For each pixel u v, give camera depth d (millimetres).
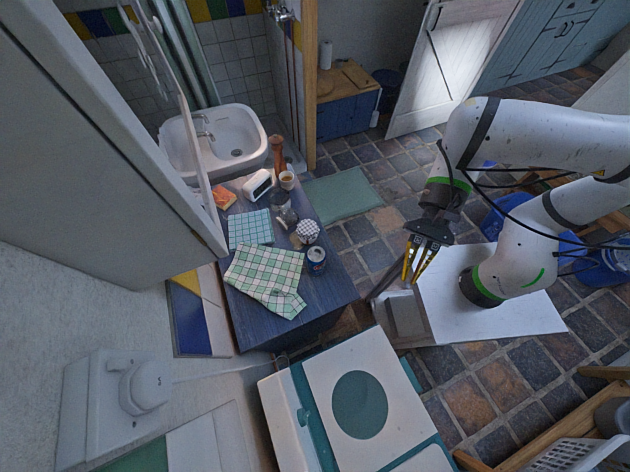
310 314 720
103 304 287
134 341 315
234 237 845
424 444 629
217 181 1136
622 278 1446
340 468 591
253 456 562
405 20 2242
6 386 171
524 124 368
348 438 621
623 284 1641
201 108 1380
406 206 1974
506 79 2769
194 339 464
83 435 189
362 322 1504
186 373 410
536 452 1062
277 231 869
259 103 2320
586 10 2388
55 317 224
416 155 2290
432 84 2027
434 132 2470
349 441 618
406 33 2350
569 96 2830
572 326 1498
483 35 1826
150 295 391
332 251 829
